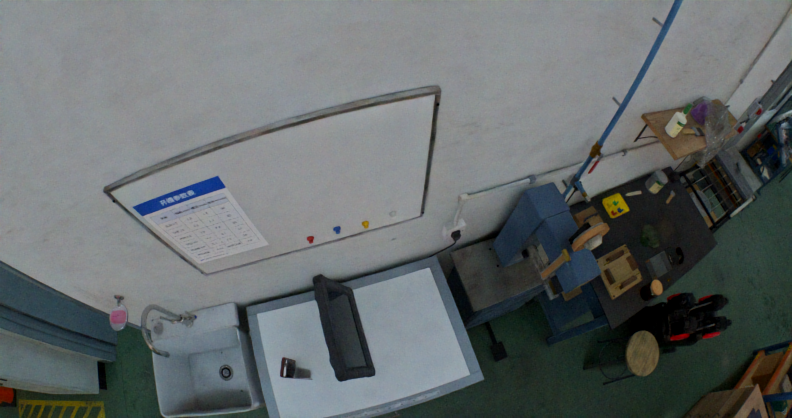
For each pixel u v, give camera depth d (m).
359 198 0.899
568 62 0.670
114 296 0.937
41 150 0.379
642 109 0.962
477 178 1.033
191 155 0.564
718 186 1.662
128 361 1.826
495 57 0.614
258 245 0.943
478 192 1.098
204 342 1.326
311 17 0.438
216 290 1.164
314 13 0.434
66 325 1.368
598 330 1.951
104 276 0.818
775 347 1.284
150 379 1.776
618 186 1.649
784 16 0.543
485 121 0.795
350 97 0.611
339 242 1.121
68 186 0.483
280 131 0.607
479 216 1.304
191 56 0.413
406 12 0.478
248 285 1.207
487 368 1.890
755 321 1.705
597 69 0.713
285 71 0.511
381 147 0.746
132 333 1.954
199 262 0.918
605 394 1.691
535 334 1.986
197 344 1.330
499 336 1.998
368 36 0.502
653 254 1.388
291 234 0.950
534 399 1.748
